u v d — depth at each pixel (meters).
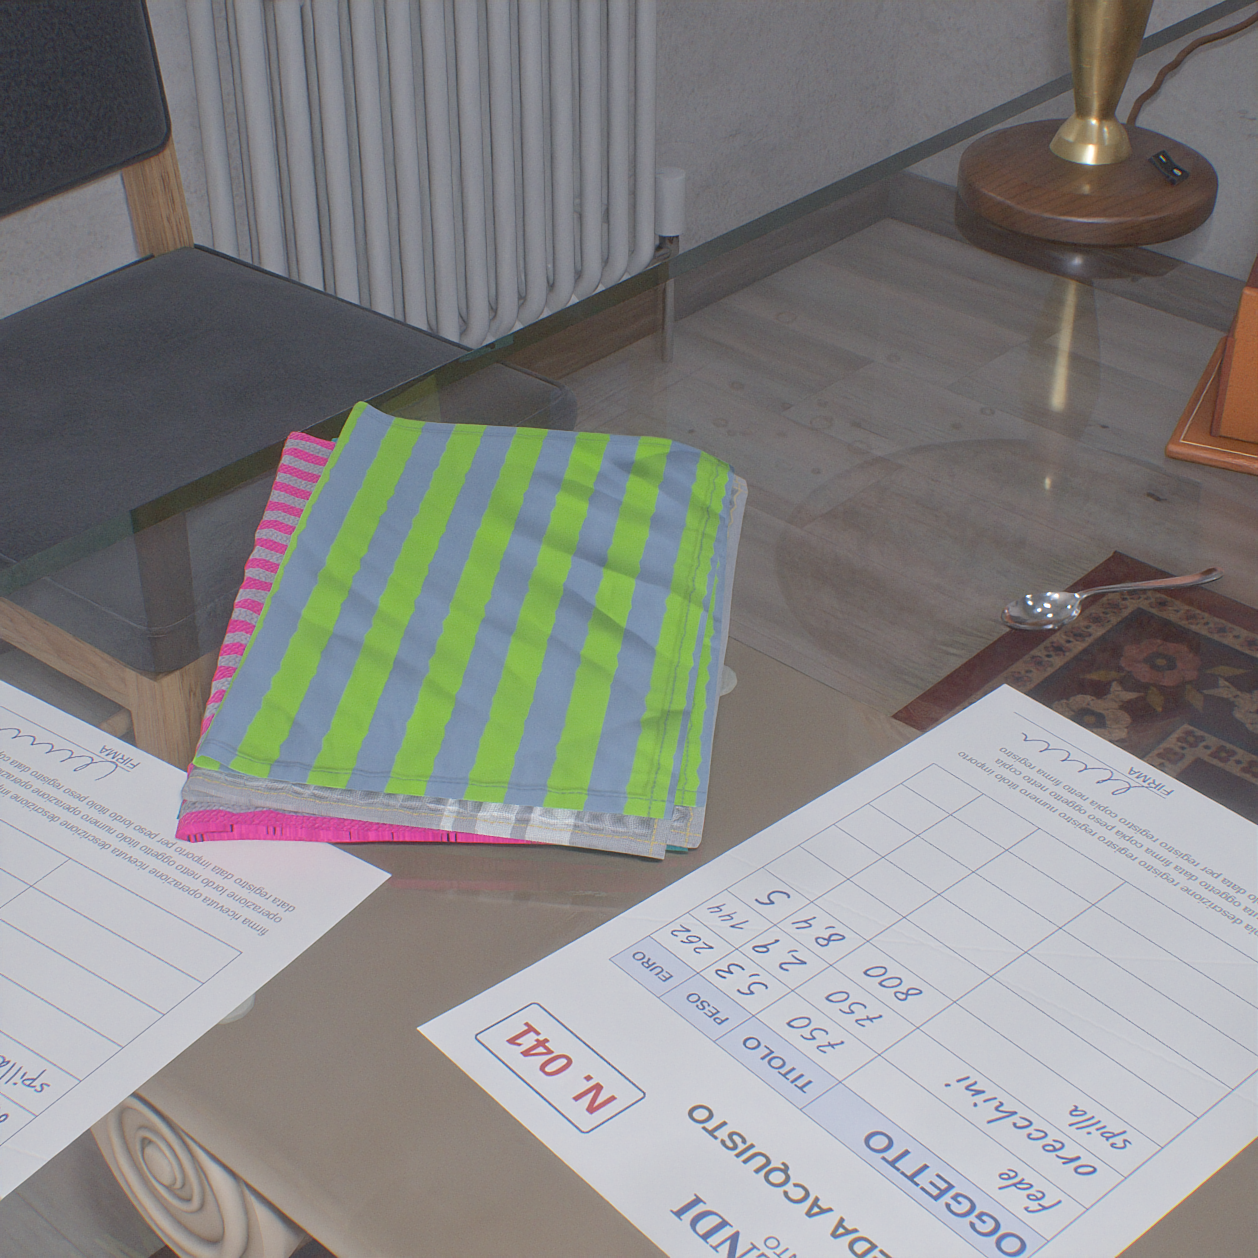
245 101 2.040
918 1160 0.668
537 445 0.998
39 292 2.090
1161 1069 0.700
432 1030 0.710
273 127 2.228
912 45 2.994
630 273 2.593
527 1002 0.723
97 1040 0.710
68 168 1.765
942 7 2.933
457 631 0.873
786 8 2.788
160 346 1.732
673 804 0.782
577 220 2.558
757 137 2.848
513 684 0.843
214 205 2.150
